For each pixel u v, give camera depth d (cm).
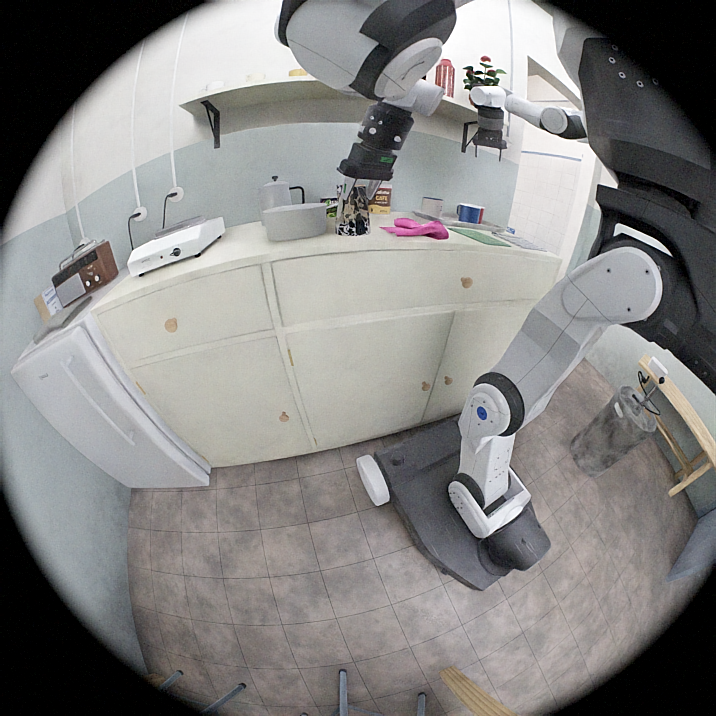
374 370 69.2
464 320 67.4
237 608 42.1
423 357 72.4
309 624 43.4
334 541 70.0
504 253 55.1
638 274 13.5
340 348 59.8
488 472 52.4
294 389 64.1
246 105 41.4
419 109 23.8
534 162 144.4
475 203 96.7
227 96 30.5
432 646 37.5
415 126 65.1
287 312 48.4
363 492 86.1
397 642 39.7
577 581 44.6
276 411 67.5
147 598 28.2
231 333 46.4
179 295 36.1
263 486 83.3
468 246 50.9
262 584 52.5
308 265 43.2
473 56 37.7
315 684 22.6
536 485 85.0
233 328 45.9
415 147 72.1
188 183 53.4
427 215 72.8
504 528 47.4
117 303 29.5
